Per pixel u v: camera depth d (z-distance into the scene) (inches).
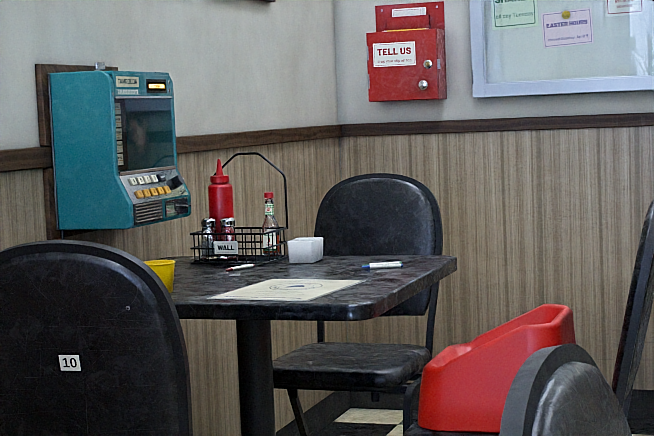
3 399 82.19
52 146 110.13
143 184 112.26
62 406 81.17
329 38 183.39
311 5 176.25
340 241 143.62
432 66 176.34
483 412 99.29
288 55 167.45
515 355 98.53
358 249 142.76
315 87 177.38
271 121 161.36
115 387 79.79
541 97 177.36
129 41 125.49
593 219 176.50
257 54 157.18
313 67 176.70
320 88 179.38
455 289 183.41
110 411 80.39
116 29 123.01
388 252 141.51
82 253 77.97
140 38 127.71
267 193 123.63
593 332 177.87
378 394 128.02
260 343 111.20
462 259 182.71
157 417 79.74
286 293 100.05
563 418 34.82
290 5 168.40
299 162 170.48
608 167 175.25
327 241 144.21
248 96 154.26
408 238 140.92
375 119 185.00
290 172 167.19
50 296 79.04
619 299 176.37
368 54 179.01
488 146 180.11
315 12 177.79
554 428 34.11
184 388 78.95
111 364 79.37
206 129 142.51
